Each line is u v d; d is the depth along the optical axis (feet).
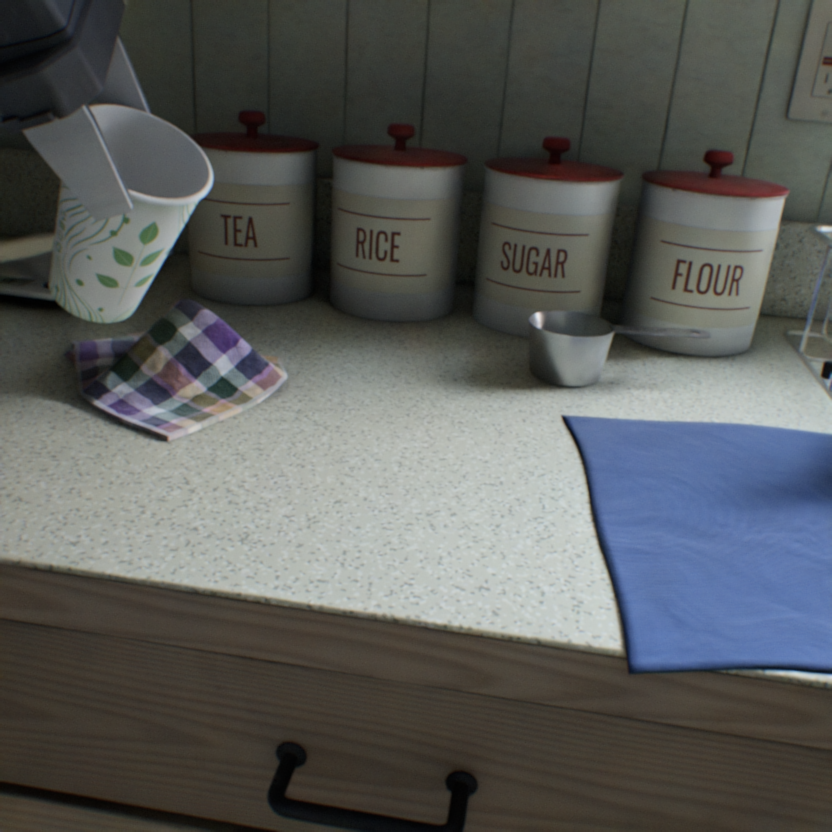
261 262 2.692
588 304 2.640
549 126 2.983
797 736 1.297
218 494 1.639
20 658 1.596
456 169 2.595
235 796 1.653
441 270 2.688
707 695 1.293
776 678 1.267
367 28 2.948
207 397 2.004
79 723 1.640
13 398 1.978
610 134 2.963
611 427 2.041
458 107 3.004
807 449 2.006
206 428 1.901
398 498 1.671
